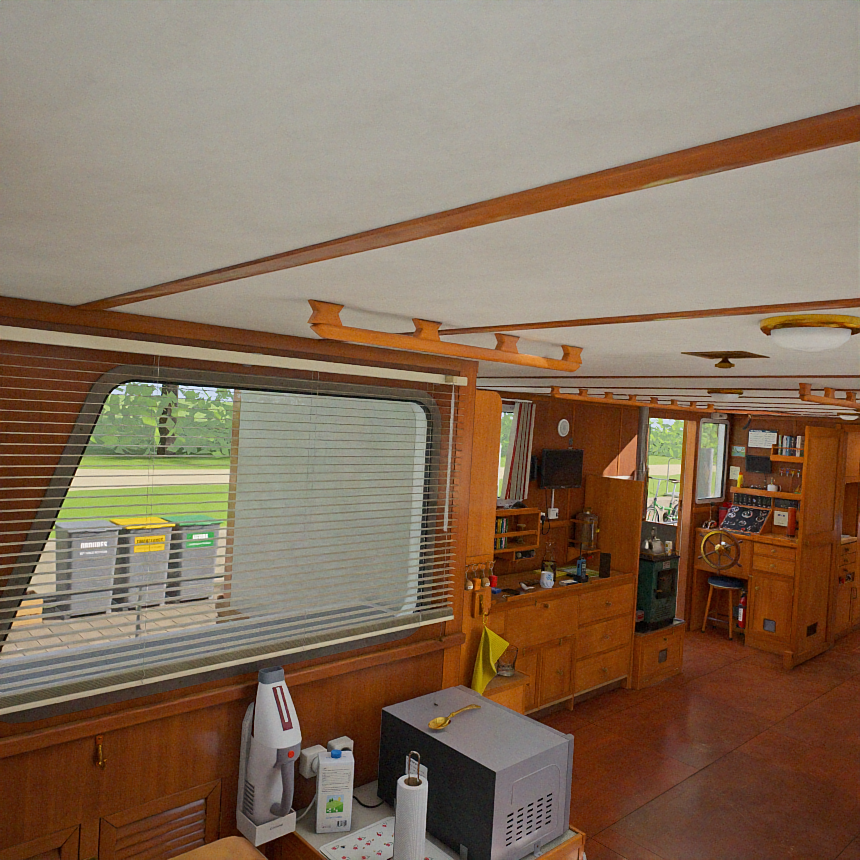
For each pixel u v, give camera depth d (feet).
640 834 10.430
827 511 19.500
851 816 11.263
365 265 2.981
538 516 15.225
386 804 6.527
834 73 1.197
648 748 13.247
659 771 12.382
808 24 1.059
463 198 1.994
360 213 2.204
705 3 1.022
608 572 15.669
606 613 15.485
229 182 1.971
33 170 1.963
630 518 16.329
